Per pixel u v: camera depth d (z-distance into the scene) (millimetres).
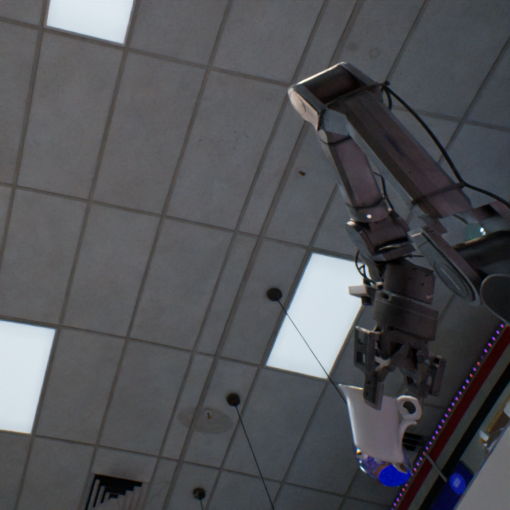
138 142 2964
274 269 3310
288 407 3741
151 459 3924
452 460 3640
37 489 4024
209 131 2944
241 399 3718
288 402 3724
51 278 3324
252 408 3746
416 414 621
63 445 3867
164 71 2804
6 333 3474
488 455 369
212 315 3447
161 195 3102
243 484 4018
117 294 3379
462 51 2790
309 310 3419
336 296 3377
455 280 472
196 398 3713
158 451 3897
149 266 3291
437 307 3413
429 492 3781
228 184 3077
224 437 3849
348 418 3773
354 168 664
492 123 2945
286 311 3419
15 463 3922
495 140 2981
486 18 2729
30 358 3557
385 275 690
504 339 3419
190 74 2812
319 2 2681
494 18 2730
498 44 2780
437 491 3719
